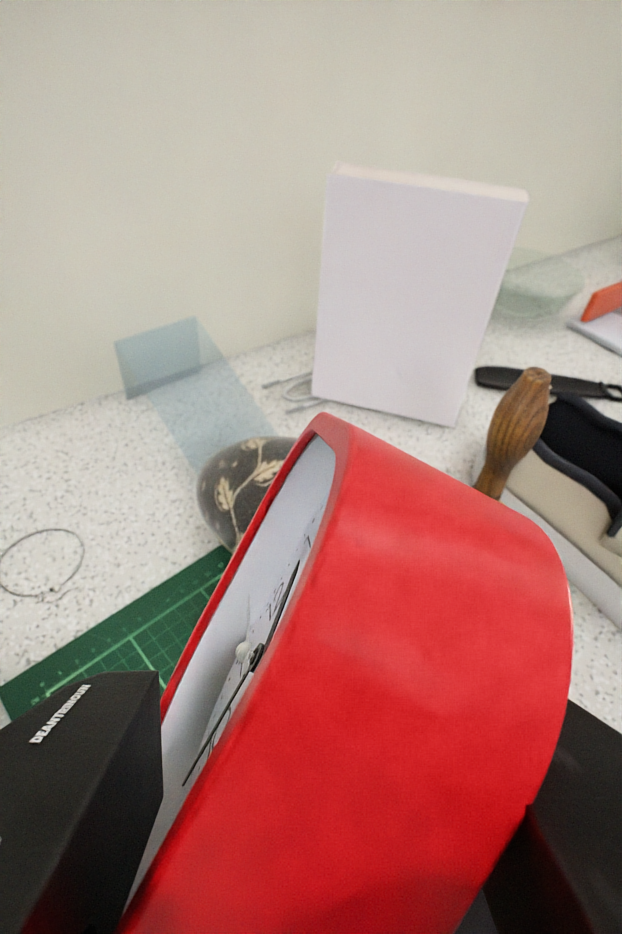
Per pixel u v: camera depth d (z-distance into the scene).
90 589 0.342
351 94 0.434
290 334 0.561
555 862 0.057
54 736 0.079
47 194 0.360
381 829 0.064
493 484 0.305
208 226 0.437
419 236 0.366
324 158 0.456
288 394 0.492
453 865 0.065
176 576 0.348
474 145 0.539
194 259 0.448
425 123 0.490
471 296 0.384
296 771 0.062
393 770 0.063
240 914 0.064
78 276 0.405
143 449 0.433
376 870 0.065
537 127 0.571
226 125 0.396
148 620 0.326
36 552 0.360
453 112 0.500
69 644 0.313
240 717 0.062
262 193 0.445
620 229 0.795
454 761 0.064
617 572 0.330
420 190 0.346
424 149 0.508
